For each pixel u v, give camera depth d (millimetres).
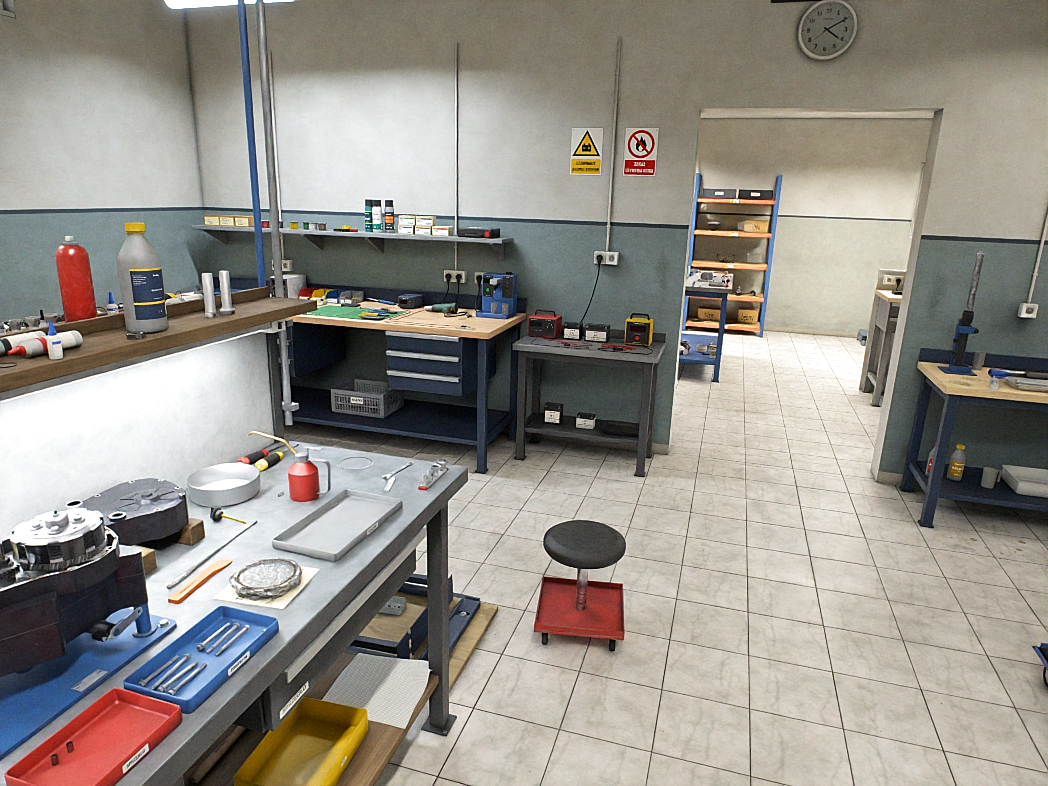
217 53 4846
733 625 2796
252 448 2048
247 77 1906
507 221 4546
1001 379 3638
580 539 2597
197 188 5138
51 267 4093
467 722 2242
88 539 1078
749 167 8750
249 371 1998
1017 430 3976
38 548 1033
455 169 4541
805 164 8554
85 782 907
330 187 4858
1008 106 3590
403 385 4256
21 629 1004
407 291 4853
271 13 4651
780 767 2095
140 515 1429
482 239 4350
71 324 1441
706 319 9203
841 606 2947
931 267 3890
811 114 8080
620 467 4405
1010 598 3038
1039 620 2881
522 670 2496
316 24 4579
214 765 1774
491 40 4275
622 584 2848
